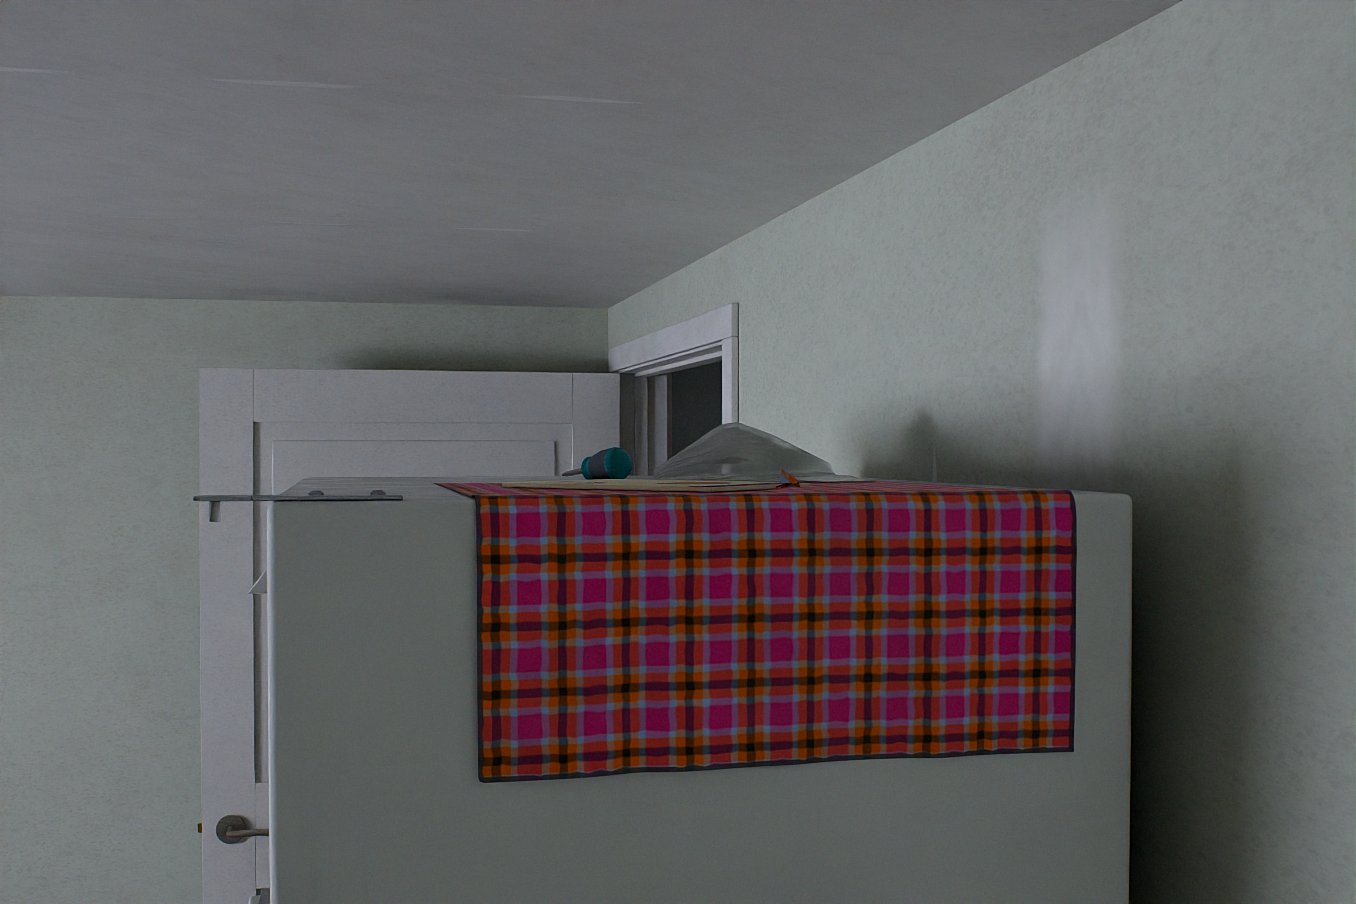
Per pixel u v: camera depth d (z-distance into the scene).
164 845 3.097
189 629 3.111
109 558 3.070
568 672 0.878
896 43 1.140
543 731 0.874
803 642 0.917
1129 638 0.984
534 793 0.879
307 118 1.399
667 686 0.894
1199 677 1.004
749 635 0.908
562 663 0.877
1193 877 1.008
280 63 1.196
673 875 0.901
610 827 0.891
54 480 3.041
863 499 0.933
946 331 1.440
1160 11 1.047
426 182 1.745
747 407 2.167
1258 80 0.935
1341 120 0.854
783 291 1.986
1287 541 0.908
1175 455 1.035
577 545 0.881
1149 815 1.066
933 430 1.472
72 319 3.050
